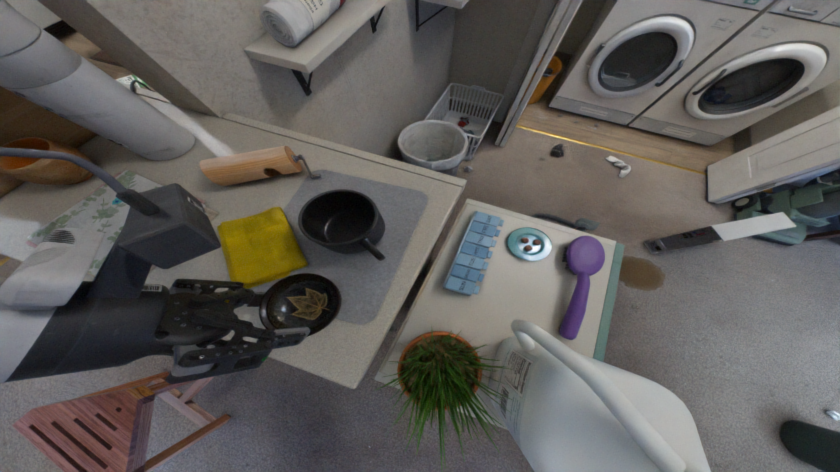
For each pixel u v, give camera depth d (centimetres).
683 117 150.6
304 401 100.9
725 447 99.3
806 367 112.2
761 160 127.3
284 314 28.4
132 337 15.3
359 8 47.5
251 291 27.0
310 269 32.4
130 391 69.9
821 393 108.2
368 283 31.9
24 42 23.3
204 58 37.3
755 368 111.3
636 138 166.0
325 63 58.7
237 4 38.0
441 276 42.7
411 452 95.4
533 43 115.3
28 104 33.5
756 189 125.8
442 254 44.3
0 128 32.6
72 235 14.6
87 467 62.7
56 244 13.3
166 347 16.8
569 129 167.4
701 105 139.2
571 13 83.0
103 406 67.9
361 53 68.5
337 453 94.6
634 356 111.7
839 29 98.5
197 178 37.7
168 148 37.4
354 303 30.9
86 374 102.2
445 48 122.6
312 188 37.4
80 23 30.1
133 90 44.4
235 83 42.8
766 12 100.5
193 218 13.9
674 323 118.1
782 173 115.7
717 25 108.3
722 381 108.8
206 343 19.1
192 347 17.3
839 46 102.8
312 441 95.8
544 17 104.6
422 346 30.8
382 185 38.1
